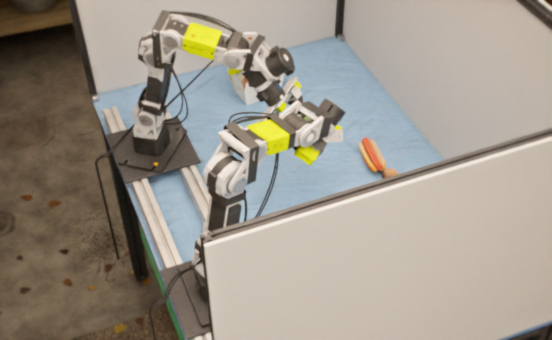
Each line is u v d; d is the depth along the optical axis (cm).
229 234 114.9
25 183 328.9
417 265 139.4
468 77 190.9
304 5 243.4
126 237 276.8
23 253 301.6
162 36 179.3
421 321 153.5
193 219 198.0
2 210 317.9
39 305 284.0
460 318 158.9
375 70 238.8
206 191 199.5
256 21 240.2
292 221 117.3
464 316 159.0
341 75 241.0
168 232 189.5
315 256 125.5
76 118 359.1
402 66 221.5
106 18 219.8
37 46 399.5
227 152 157.8
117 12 219.8
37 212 316.9
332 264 128.9
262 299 127.7
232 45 179.5
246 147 150.5
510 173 131.4
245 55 180.4
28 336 274.7
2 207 319.1
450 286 148.8
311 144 168.6
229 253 116.4
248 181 155.7
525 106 172.8
